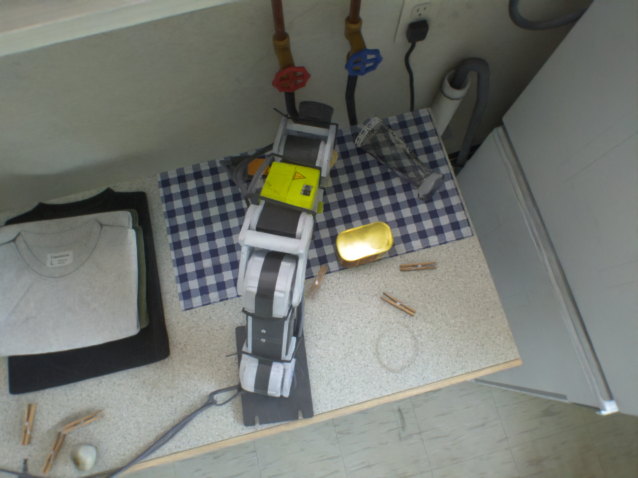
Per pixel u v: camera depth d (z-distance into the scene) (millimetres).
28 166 903
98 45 648
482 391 1654
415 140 927
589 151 711
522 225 976
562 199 813
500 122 1324
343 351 825
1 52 312
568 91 724
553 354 981
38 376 802
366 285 855
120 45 659
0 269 796
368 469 1594
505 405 1641
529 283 1009
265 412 792
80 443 769
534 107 826
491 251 1164
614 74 622
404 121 938
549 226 875
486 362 817
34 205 903
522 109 865
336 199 897
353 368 818
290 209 542
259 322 603
